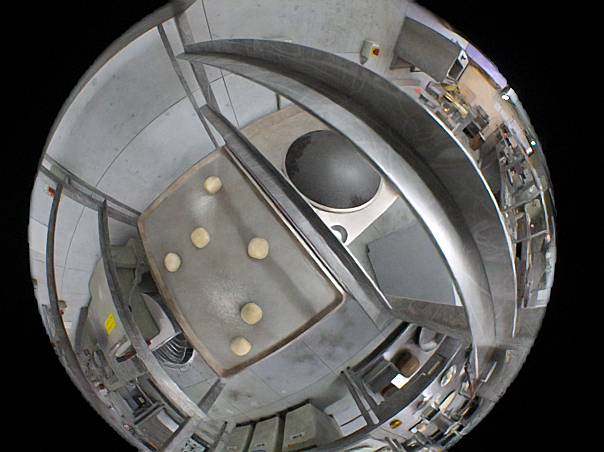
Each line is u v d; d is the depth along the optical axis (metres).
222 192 0.442
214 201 0.437
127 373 0.364
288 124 0.756
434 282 0.672
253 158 0.259
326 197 0.618
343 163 0.590
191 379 1.119
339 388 1.139
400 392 0.546
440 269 0.614
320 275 0.393
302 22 0.240
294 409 1.073
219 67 0.074
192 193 0.443
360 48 0.449
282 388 1.149
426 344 1.028
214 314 0.370
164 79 0.234
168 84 0.263
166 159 0.522
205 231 0.391
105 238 0.228
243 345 0.322
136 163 0.410
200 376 1.141
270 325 0.368
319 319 0.353
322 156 0.600
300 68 0.062
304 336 1.283
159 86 0.244
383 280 1.274
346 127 0.053
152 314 0.476
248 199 0.437
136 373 0.380
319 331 1.293
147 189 0.550
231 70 0.069
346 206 0.627
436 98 0.810
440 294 0.628
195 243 0.375
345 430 0.937
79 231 0.283
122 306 0.197
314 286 0.389
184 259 0.400
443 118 0.818
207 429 0.876
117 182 0.382
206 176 0.456
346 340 1.268
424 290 0.768
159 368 0.173
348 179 0.594
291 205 0.240
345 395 1.111
